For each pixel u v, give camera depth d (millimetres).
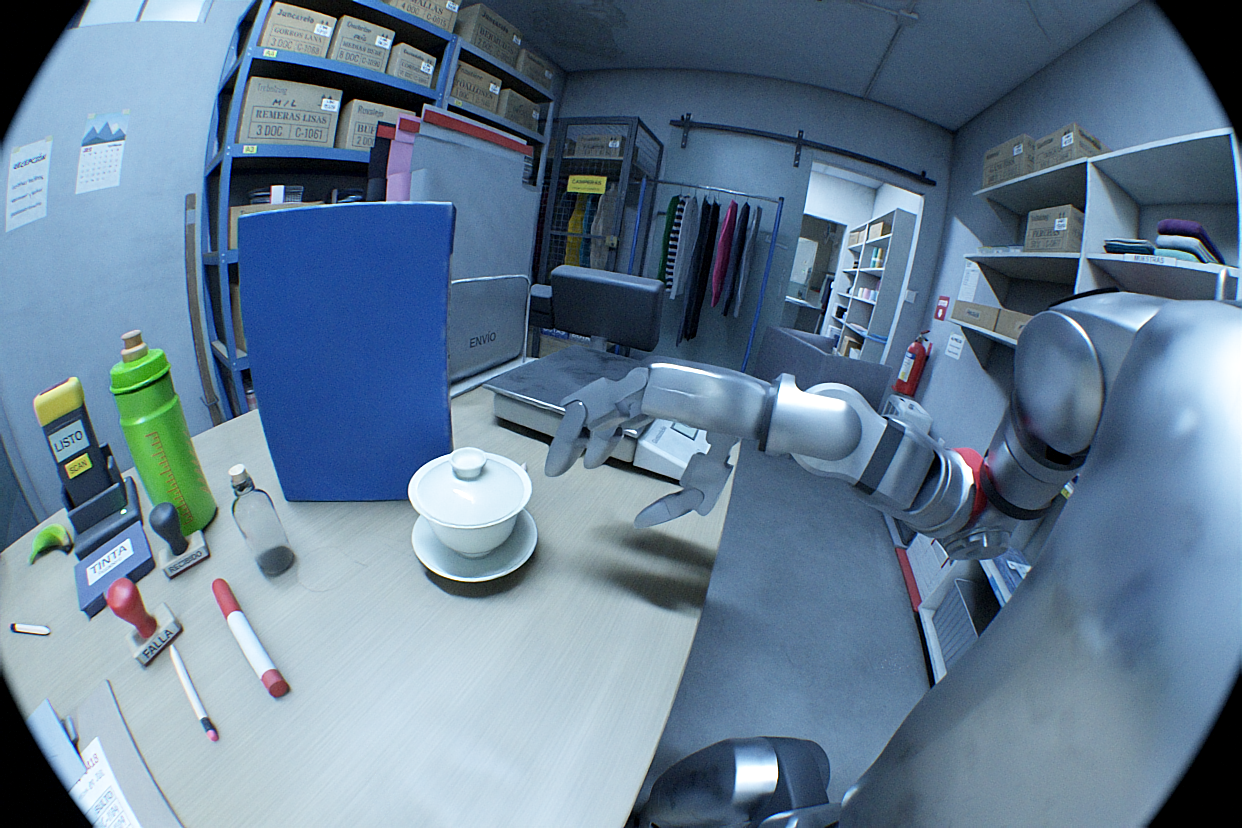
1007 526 177
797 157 2212
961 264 1728
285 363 246
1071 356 78
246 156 700
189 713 76
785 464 2207
